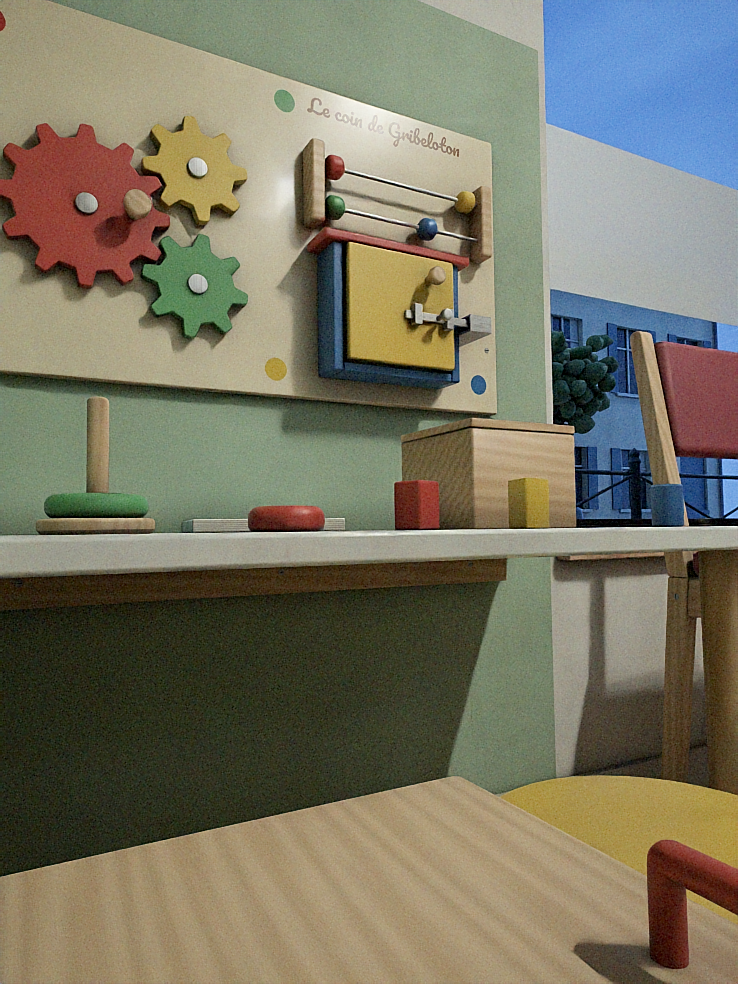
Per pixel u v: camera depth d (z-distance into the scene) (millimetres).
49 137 773
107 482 621
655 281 1520
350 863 289
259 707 887
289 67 953
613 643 1194
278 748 897
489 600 1071
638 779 630
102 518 577
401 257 928
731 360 1214
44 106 787
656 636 1246
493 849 300
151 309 822
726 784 688
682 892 220
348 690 949
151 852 302
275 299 910
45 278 778
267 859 294
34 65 784
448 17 1089
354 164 977
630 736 1202
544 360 1150
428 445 805
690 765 1250
